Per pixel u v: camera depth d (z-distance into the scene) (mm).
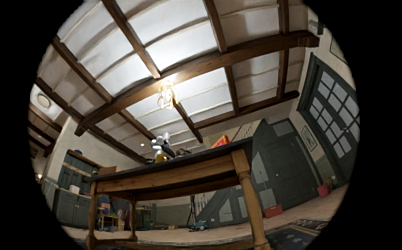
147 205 4702
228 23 1814
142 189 1441
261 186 3309
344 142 1768
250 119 3948
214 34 1908
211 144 5954
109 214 2977
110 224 2833
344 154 1791
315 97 2502
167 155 5070
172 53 2170
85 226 1895
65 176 2226
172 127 3828
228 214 3209
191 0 1488
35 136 3225
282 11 1469
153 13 1578
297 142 3543
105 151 3783
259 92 3031
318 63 1855
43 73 1739
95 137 3554
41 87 1811
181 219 4487
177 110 3061
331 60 1489
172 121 3535
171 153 4769
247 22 1793
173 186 1406
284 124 4042
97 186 1130
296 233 744
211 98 3128
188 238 1910
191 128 3662
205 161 898
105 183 1113
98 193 1108
